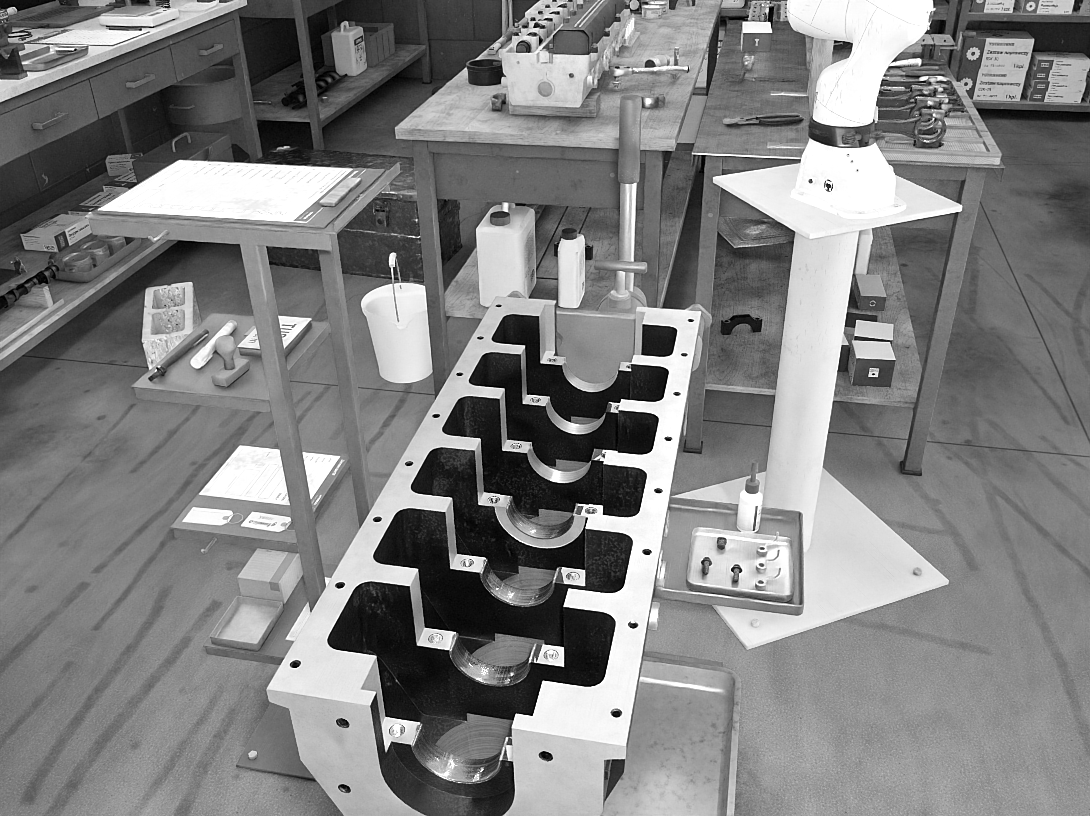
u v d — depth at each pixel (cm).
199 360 147.9
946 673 204.9
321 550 242.6
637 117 129.5
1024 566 232.4
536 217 324.6
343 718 66.7
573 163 243.8
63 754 191.9
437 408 97.0
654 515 82.0
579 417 120.4
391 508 83.5
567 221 328.1
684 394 98.3
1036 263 379.2
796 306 203.5
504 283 267.8
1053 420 285.5
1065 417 286.7
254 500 163.6
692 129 402.6
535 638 88.4
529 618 87.3
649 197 240.0
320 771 70.3
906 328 292.8
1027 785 181.6
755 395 300.6
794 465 221.4
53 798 183.4
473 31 626.0
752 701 199.6
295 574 183.5
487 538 95.9
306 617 176.8
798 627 215.3
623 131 130.6
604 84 273.1
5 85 277.8
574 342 127.1
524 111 248.3
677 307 353.1
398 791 70.3
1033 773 183.7
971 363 314.6
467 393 99.4
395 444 281.8
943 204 186.4
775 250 344.4
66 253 349.8
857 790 181.4
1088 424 283.3
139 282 381.0
